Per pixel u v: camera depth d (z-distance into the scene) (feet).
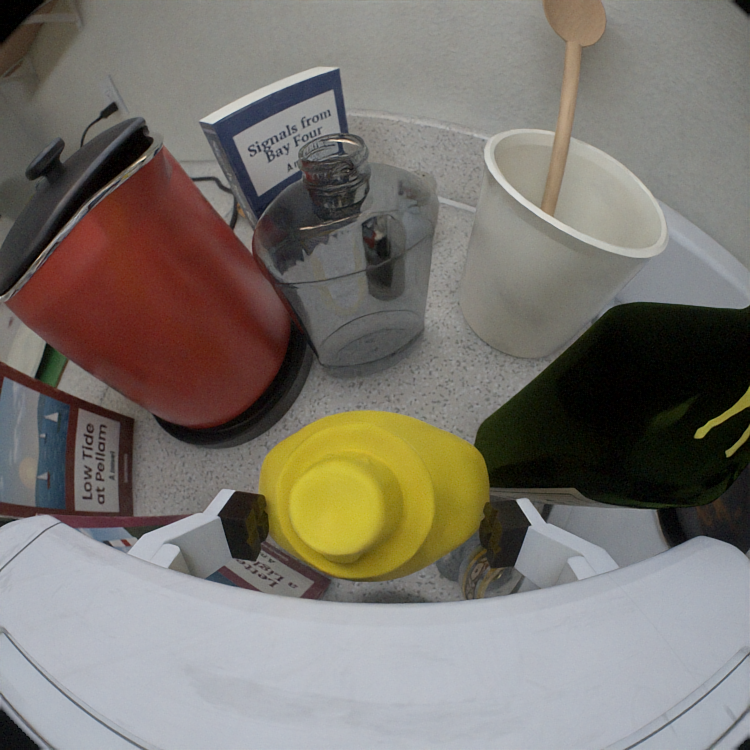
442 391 0.842
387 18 0.498
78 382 0.912
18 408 0.377
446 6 0.413
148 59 0.643
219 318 0.522
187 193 0.385
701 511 0.597
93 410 0.658
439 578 0.677
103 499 0.624
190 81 0.824
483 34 0.471
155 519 0.467
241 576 0.475
